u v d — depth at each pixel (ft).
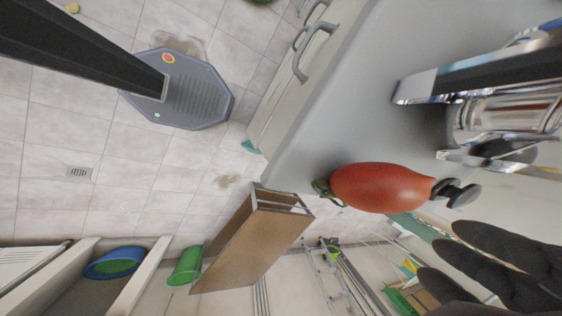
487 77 0.232
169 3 2.058
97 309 2.853
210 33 2.338
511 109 0.318
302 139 0.355
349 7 0.529
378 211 0.274
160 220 3.539
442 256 0.171
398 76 0.366
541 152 0.811
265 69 2.828
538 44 0.192
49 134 2.248
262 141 0.841
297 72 0.575
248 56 2.643
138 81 1.398
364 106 0.373
